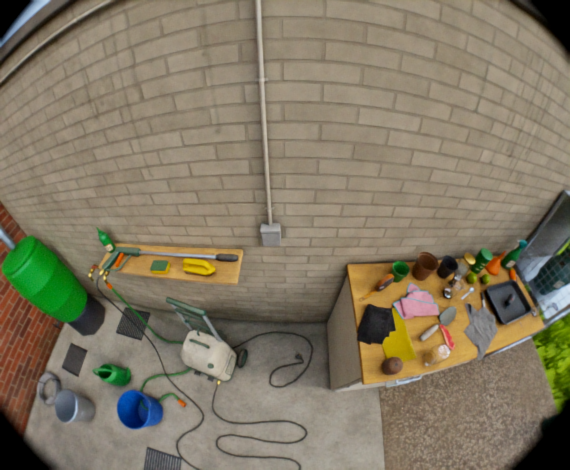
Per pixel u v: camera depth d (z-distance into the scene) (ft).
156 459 2.680
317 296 4.599
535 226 2.886
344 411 3.834
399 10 1.178
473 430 2.641
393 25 1.299
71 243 3.836
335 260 3.686
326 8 1.277
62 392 2.792
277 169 2.528
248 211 2.992
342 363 3.582
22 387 2.461
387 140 2.173
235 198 2.843
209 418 3.714
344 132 2.162
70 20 0.998
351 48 1.531
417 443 2.874
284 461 2.989
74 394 2.853
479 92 1.548
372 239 3.299
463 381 3.744
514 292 2.749
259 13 1.301
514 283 2.811
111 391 3.756
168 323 5.581
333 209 2.915
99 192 2.770
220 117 2.085
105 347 4.692
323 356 4.963
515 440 1.887
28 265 2.884
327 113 2.029
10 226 3.230
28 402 2.422
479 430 2.575
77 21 1.017
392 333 2.678
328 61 1.648
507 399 2.865
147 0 1.106
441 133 2.006
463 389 3.577
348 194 2.732
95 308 5.160
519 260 3.598
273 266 3.854
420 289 3.175
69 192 2.751
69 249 4.037
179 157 2.414
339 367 3.757
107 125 2.025
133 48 1.441
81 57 1.355
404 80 1.673
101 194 2.799
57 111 1.744
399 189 2.621
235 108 2.019
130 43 1.395
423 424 3.203
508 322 2.250
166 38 1.432
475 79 1.461
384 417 3.567
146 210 3.026
